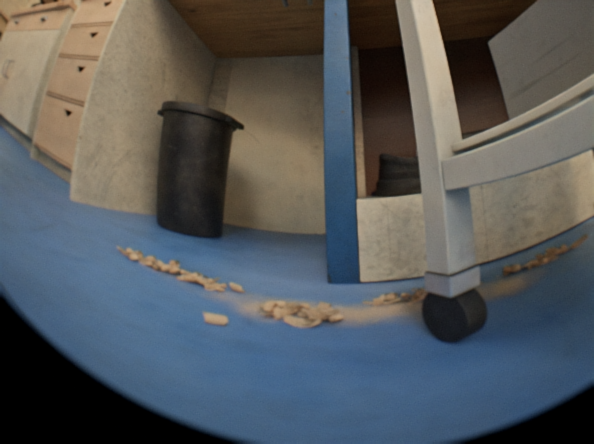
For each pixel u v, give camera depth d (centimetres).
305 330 14.2
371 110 117.5
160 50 94.7
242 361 6.4
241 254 44.4
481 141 19.7
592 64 16.0
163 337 5.9
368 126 113.1
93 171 46.1
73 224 20.4
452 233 17.2
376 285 29.2
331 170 44.9
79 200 35.8
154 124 82.1
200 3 105.9
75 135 57.8
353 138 50.0
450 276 14.2
